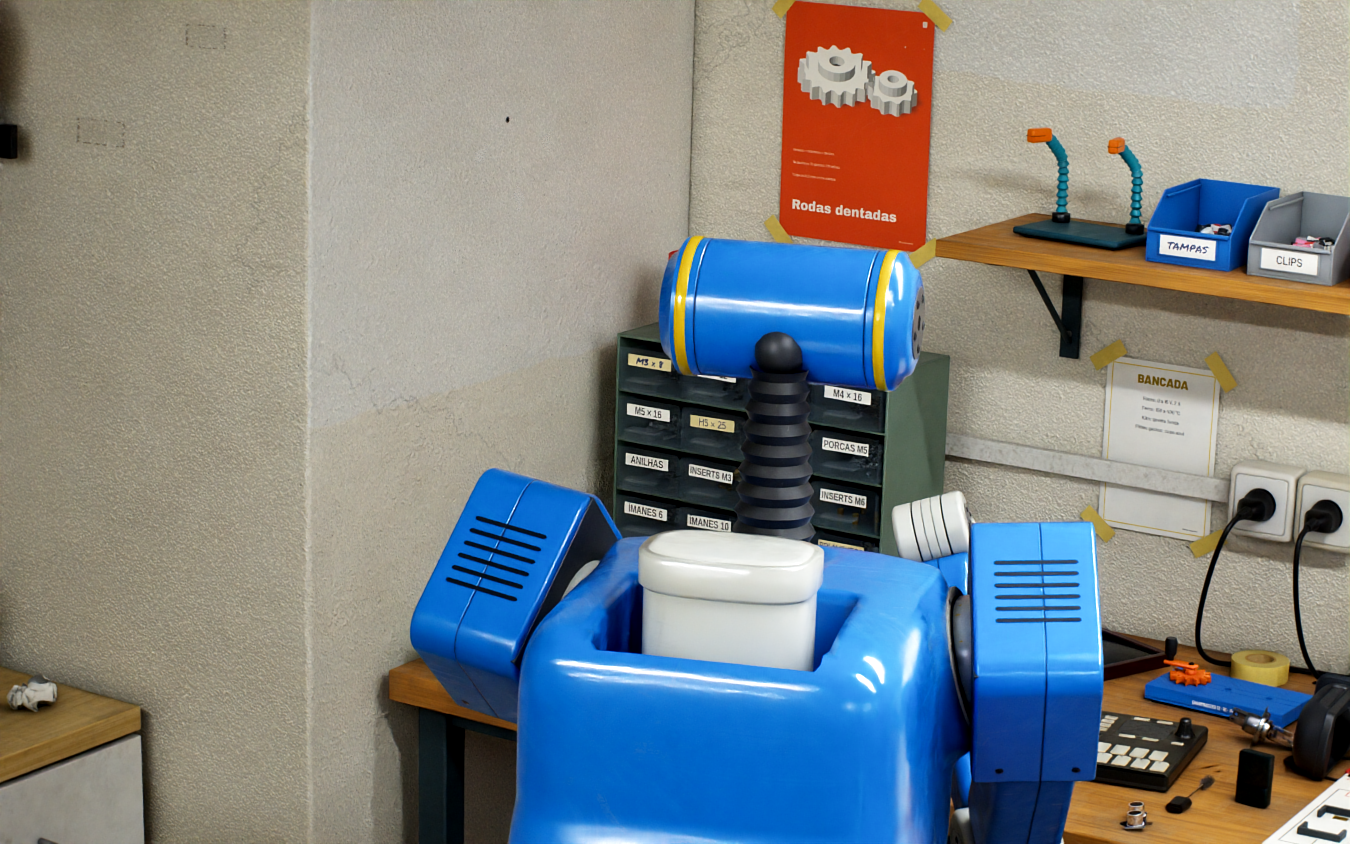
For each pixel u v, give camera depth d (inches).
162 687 136.16
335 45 126.31
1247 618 139.96
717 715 87.90
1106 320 141.28
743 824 88.39
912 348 95.58
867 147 146.37
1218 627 140.87
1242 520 137.26
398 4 129.59
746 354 95.88
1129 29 137.96
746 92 149.73
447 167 134.46
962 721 95.28
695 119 151.63
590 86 143.30
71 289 134.88
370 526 133.44
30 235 135.73
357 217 129.40
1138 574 142.69
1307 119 133.98
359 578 133.29
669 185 150.65
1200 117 136.83
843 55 146.21
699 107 151.37
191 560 133.72
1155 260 130.11
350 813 135.15
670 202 150.96
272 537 130.81
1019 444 144.73
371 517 133.41
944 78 143.64
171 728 136.33
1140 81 138.14
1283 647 139.20
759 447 95.69
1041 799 100.95
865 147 146.43
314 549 130.19
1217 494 139.03
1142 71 137.99
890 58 144.86
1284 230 131.00
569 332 144.87
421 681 133.84
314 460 129.30
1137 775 121.95
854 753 87.29
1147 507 141.63
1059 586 94.66
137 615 136.21
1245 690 132.59
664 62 148.58
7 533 140.01
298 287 127.50
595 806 89.40
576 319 145.22
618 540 99.11
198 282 130.56
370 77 128.70
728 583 89.15
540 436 144.03
